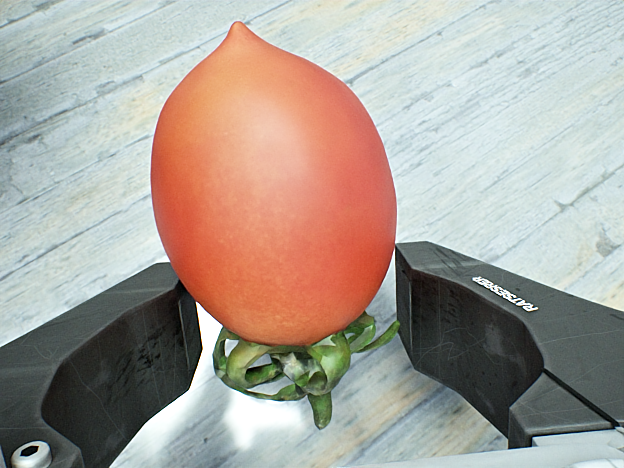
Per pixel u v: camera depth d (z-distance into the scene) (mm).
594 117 237
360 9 247
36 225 200
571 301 93
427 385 192
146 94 223
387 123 227
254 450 180
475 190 220
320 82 102
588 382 68
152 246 201
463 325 106
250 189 94
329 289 103
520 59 244
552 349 77
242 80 98
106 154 212
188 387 120
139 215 205
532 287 100
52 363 83
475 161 225
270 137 94
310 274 100
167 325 112
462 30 247
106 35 231
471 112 233
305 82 100
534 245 214
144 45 231
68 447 63
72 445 63
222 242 97
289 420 184
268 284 99
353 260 103
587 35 252
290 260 98
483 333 99
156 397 111
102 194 207
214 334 192
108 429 96
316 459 181
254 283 99
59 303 191
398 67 238
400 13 248
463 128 230
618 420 61
